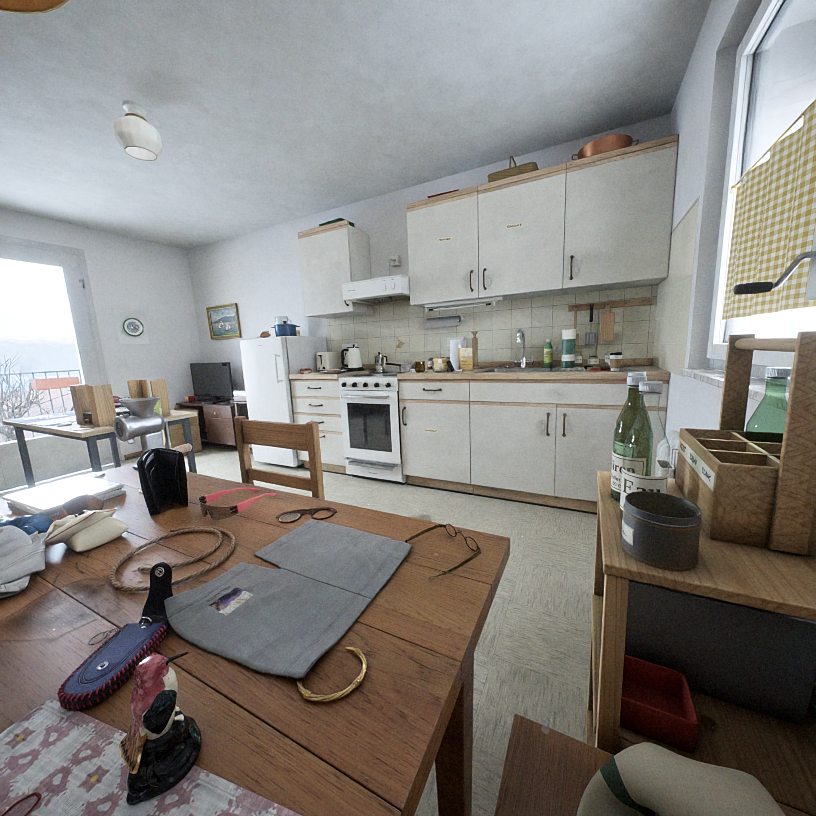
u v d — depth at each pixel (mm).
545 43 1575
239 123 2025
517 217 2278
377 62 1639
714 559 517
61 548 628
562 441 2143
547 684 1111
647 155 1929
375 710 321
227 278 4095
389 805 254
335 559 551
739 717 606
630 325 2368
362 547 577
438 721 312
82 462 3492
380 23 1444
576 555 1776
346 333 3448
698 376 1268
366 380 2717
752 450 634
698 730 588
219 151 2292
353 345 3187
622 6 1416
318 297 3124
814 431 485
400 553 555
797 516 508
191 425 3947
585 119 2126
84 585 520
